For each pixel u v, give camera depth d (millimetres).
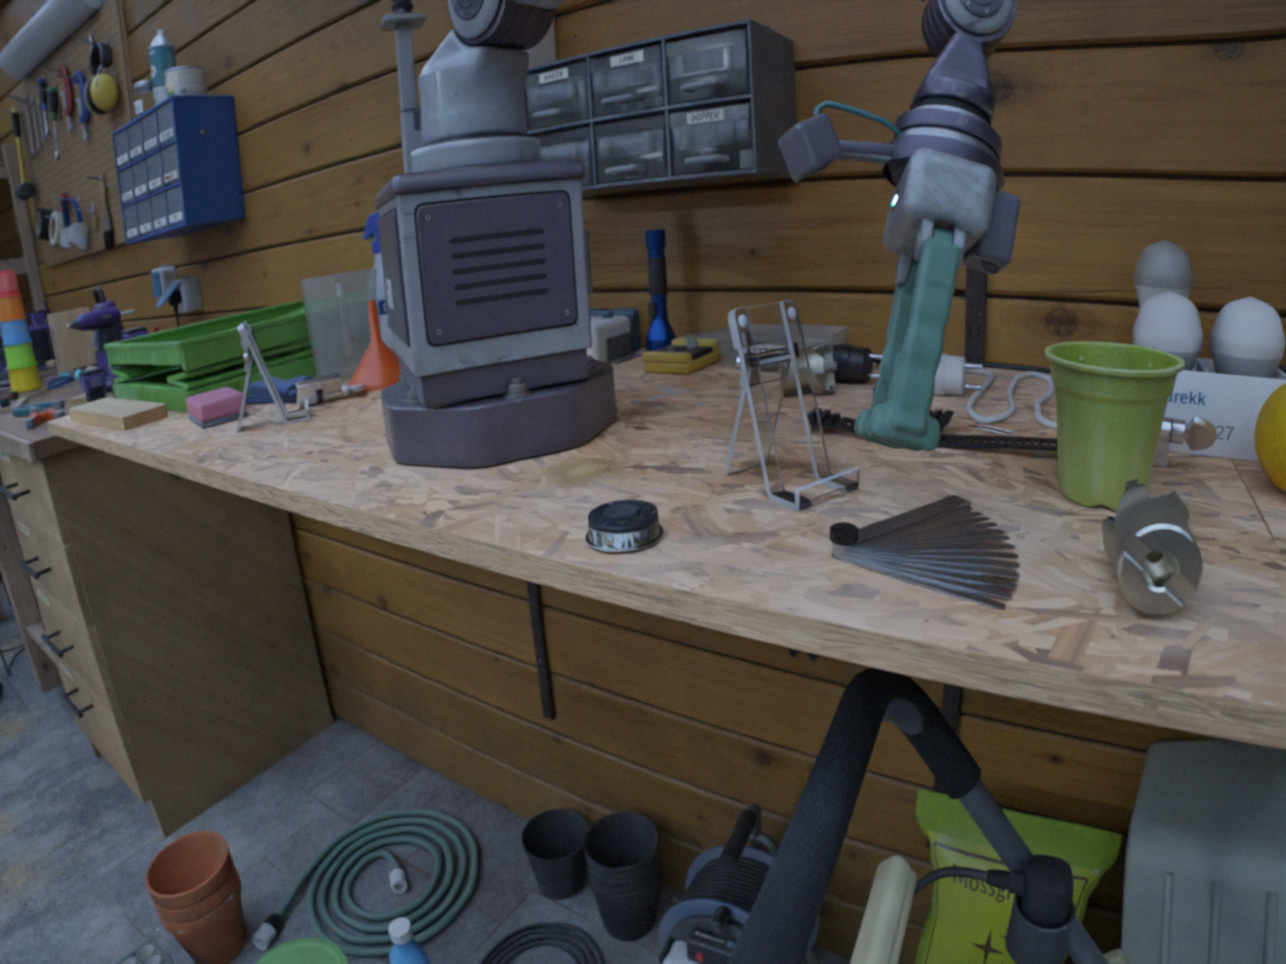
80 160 2145
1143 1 670
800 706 1140
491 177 570
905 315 434
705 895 1075
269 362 1061
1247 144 653
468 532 486
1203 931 650
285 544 1808
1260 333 482
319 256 1511
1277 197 650
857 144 384
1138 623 319
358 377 981
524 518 503
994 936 883
